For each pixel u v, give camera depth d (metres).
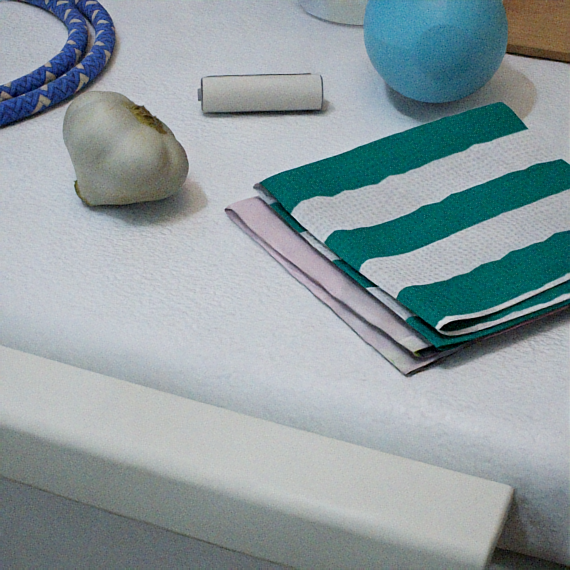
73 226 0.511
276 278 0.487
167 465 0.434
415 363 0.447
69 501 0.513
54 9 0.655
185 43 0.638
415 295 0.455
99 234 0.507
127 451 0.438
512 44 0.632
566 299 0.466
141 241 0.504
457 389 0.440
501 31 0.563
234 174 0.543
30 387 0.460
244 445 0.439
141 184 0.499
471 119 0.551
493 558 0.459
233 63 0.621
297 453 0.437
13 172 0.542
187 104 0.589
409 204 0.511
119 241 0.504
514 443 0.423
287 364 0.449
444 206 0.509
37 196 0.528
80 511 0.513
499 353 0.455
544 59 0.633
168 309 0.471
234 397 0.449
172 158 0.506
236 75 0.581
